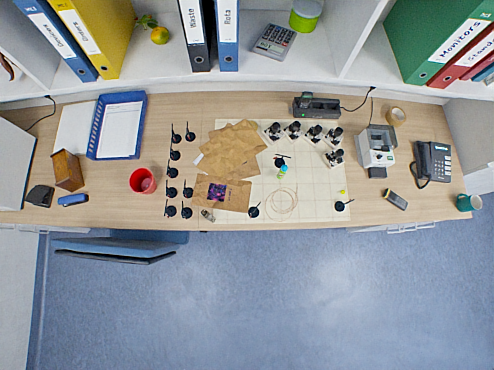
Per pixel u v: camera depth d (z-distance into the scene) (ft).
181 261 5.569
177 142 3.678
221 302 5.338
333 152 3.593
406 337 5.082
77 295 5.247
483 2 1.331
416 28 1.955
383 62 2.327
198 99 3.901
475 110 3.429
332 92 3.954
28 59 1.851
